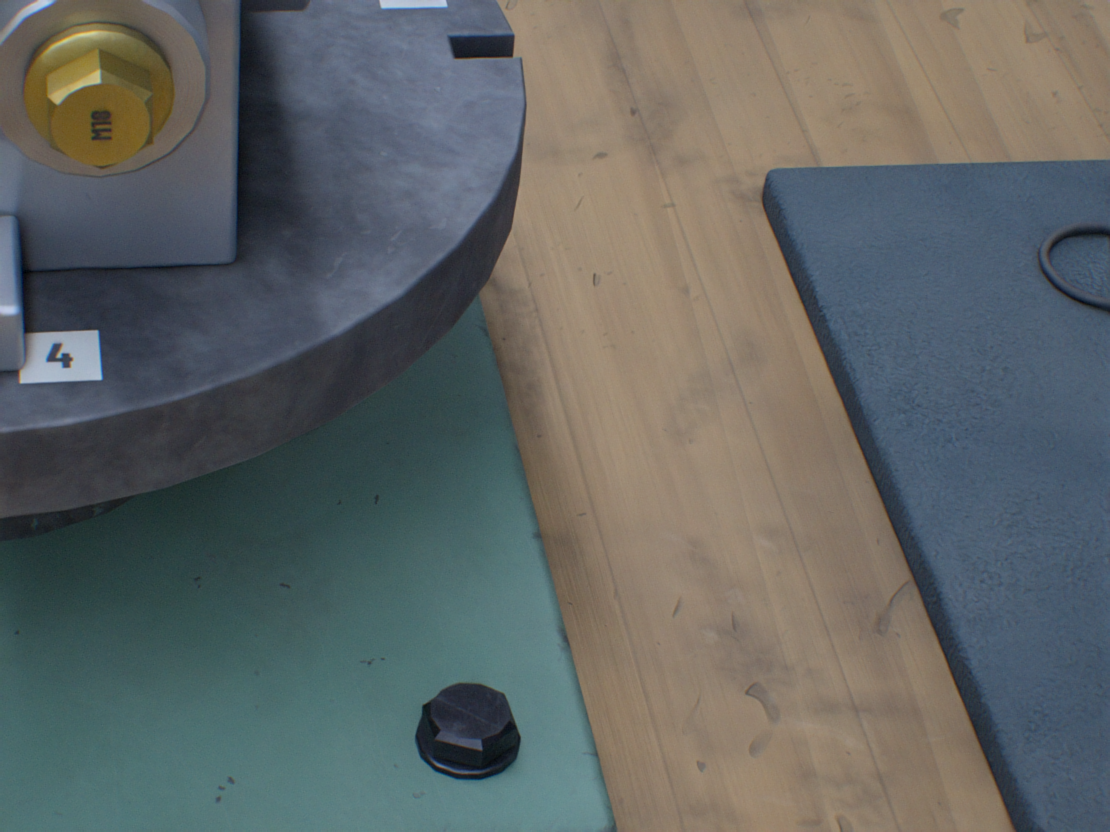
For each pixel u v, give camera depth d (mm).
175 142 461
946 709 556
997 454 603
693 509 599
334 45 562
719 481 607
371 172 527
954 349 632
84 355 475
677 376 635
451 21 574
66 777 501
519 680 531
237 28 468
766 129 722
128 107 441
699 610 573
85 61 441
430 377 603
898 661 566
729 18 765
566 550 585
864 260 657
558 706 527
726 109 728
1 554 547
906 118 732
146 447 472
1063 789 524
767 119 725
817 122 726
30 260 491
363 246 508
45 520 554
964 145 724
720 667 560
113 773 503
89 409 464
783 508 601
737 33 759
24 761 503
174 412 470
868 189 682
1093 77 757
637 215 685
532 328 645
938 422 610
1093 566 576
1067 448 607
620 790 531
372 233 511
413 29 570
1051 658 553
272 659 530
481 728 509
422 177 527
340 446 582
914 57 757
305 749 512
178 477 480
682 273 667
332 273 500
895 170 689
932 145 722
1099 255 668
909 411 613
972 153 721
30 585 541
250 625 537
